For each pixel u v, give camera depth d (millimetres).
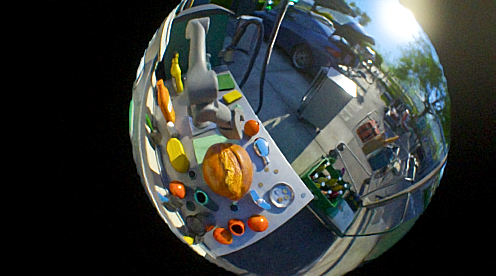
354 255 896
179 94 572
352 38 2853
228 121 388
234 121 408
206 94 219
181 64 631
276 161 620
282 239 978
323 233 1145
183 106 556
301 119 2159
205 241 241
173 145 386
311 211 1306
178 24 361
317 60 2602
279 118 1984
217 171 369
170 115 426
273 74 2629
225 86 751
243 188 393
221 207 389
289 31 2819
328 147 2029
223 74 801
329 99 1688
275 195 513
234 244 299
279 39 3187
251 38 2479
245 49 2687
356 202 1208
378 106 4364
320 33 2482
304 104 2144
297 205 519
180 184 314
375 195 1773
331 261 825
